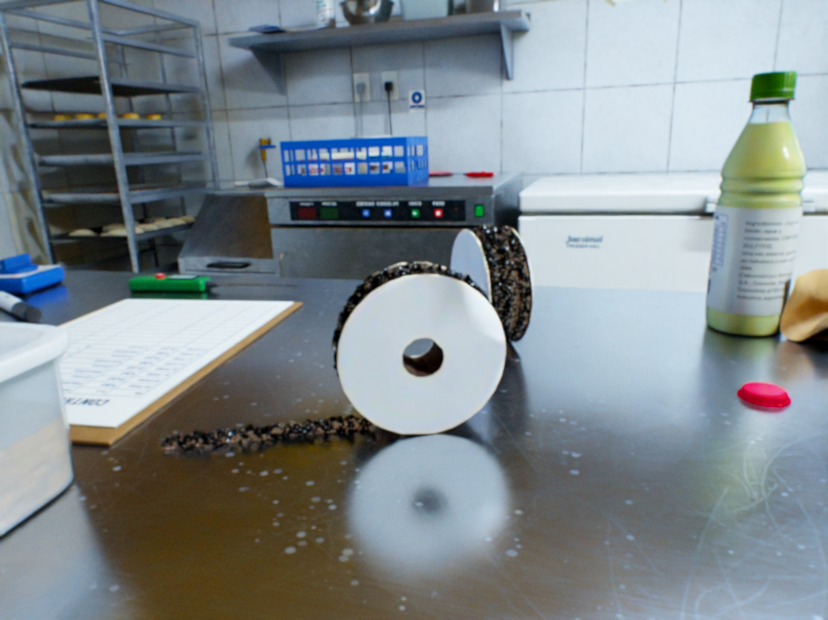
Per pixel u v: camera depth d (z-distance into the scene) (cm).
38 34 254.9
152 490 30.7
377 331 33.3
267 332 56.3
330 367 46.8
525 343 50.6
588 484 29.8
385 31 221.2
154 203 304.8
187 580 24.2
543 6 227.3
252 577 24.2
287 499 29.5
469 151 250.8
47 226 242.7
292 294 70.4
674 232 167.4
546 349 49.0
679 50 218.2
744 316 49.7
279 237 198.4
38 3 212.9
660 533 26.0
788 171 46.0
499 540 25.9
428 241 183.5
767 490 28.8
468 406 35.4
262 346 52.4
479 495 29.2
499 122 243.9
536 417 37.2
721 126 221.1
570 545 25.4
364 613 22.2
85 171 281.8
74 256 278.0
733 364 44.4
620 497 28.6
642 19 218.9
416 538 26.2
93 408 39.8
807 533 25.6
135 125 235.2
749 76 214.2
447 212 179.1
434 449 33.8
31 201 255.5
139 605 23.0
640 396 39.6
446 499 29.0
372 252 190.1
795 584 22.8
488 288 44.9
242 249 230.7
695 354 46.7
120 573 24.7
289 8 256.1
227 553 25.7
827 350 46.5
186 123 260.6
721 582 23.0
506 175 216.7
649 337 50.9
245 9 261.9
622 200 168.6
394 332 33.4
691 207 164.0
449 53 242.1
